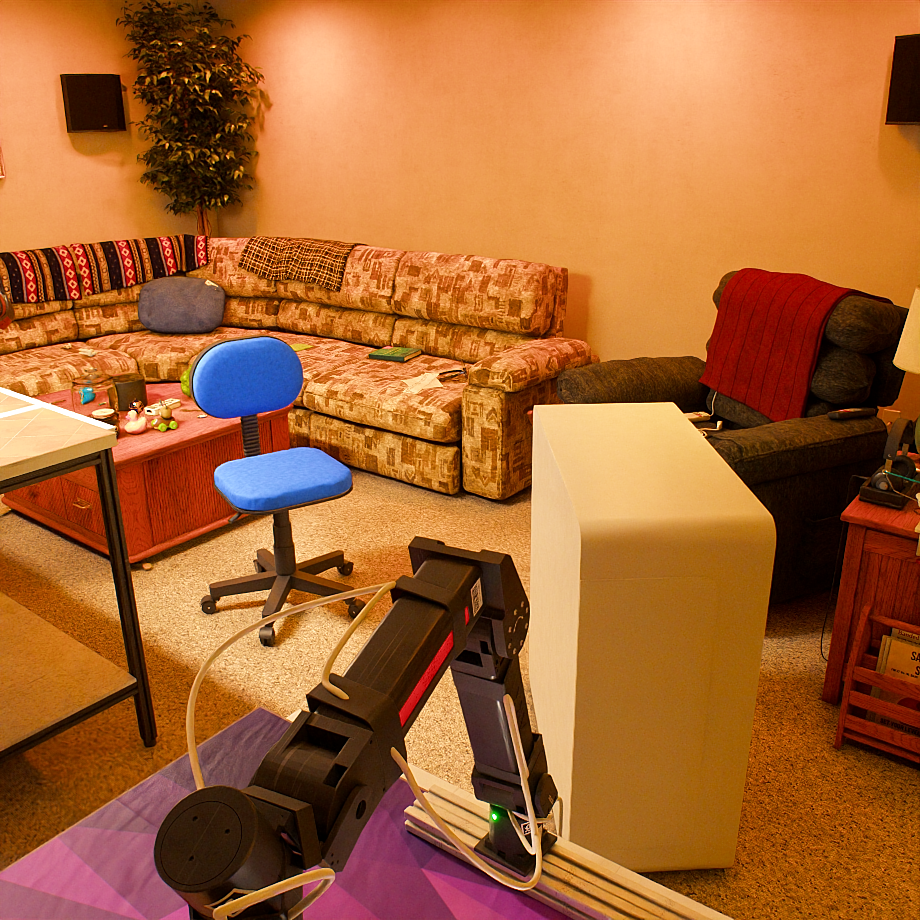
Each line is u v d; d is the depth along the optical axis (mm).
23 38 4963
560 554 1970
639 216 4333
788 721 2525
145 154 5562
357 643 2940
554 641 2103
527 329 4302
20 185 5132
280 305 5358
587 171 4434
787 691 2660
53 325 5063
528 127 4565
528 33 4415
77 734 2496
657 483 1877
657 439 2136
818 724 2509
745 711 1830
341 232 5567
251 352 3040
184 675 2771
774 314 3234
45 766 2367
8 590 3286
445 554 754
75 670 2391
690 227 4192
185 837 503
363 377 4314
